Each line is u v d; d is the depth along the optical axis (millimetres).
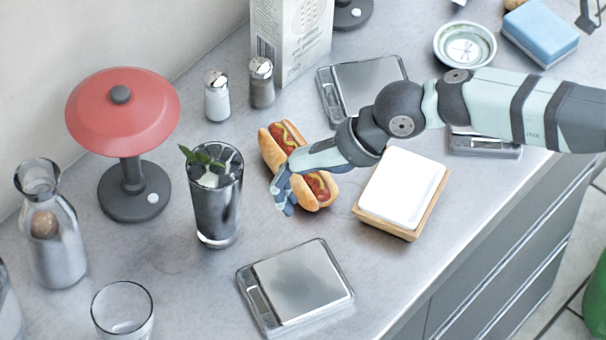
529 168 1843
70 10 1622
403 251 1757
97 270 1728
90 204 1789
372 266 1742
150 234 1763
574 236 2852
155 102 1634
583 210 2893
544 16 1965
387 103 1509
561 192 2153
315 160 1576
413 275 1736
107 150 1608
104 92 1633
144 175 1800
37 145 1735
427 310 1886
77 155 1829
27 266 1729
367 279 1730
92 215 1779
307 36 1874
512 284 2260
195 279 1724
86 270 1728
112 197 1779
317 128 1876
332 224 1780
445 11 2015
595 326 2681
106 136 1606
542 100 1433
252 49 1912
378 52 1963
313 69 1940
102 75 1659
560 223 2290
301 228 1775
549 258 2391
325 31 1906
